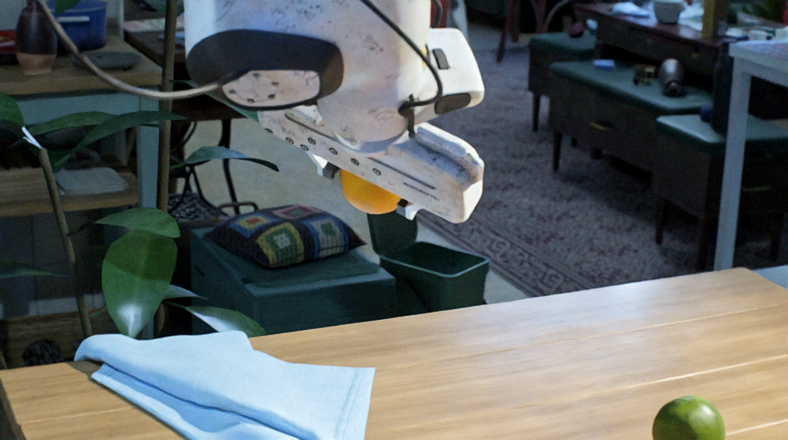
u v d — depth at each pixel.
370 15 0.922
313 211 3.139
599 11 5.126
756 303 1.717
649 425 1.372
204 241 3.175
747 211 4.072
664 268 4.109
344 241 3.074
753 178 4.045
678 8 4.868
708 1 4.596
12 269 1.769
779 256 4.242
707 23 4.616
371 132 1.041
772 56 3.113
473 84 1.055
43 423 1.340
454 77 1.052
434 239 4.347
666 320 1.655
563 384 1.467
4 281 3.403
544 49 5.566
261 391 1.364
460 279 3.481
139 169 2.977
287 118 1.137
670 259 4.192
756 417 1.391
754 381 1.480
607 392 1.449
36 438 1.307
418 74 1.015
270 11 0.929
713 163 3.978
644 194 4.884
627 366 1.517
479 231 4.419
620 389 1.457
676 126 4.123
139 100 2.918
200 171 5.053
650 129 4.501
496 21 8.256
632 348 1.568
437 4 1.103
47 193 2.968
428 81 1.042
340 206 4.668
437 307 3.504
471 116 6.002
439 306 3.499
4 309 3.423
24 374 1.452
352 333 1.594
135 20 3.608
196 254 3.232
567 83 4.946
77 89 2.829
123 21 3.590
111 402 1.393
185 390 1.381
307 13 0.927
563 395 1.440
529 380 1.476
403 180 1.117
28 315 3.455
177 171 4.596
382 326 1.618
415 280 3.527
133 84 2.877
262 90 0.961
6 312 3.428
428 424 1.370
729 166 3.321
